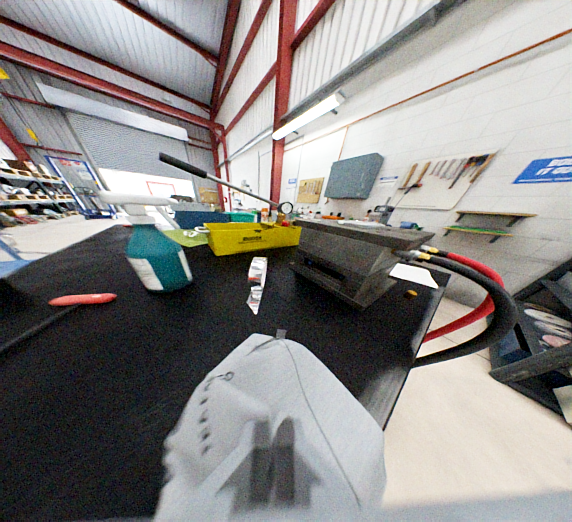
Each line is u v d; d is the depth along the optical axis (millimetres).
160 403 129
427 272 460
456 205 1335
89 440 107
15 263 1313
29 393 129
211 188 7522
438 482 468
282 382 129
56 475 93
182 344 183
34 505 84
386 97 1539
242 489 50
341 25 1723
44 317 205
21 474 93
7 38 3453
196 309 242
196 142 6323
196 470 82
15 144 4041
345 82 1798
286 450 59
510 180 1092
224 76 4405
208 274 358
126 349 171
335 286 305
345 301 291
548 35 878
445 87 1223
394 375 166
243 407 83
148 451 104
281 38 2237
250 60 3260
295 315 246
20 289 256
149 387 139
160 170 6093
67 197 4685
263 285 318
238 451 57
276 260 484
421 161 1438
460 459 516
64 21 3311
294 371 139
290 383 132
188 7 3170
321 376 155
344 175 1889
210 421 90
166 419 120
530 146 1002
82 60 4003
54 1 3033
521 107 994
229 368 139
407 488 453
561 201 965
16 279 282
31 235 2479
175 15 3287
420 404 658
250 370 135
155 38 3652
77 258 387
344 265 271
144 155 5627
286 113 2530
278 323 227
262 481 54
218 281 331
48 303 230
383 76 1517
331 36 1836
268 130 3185
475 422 614
